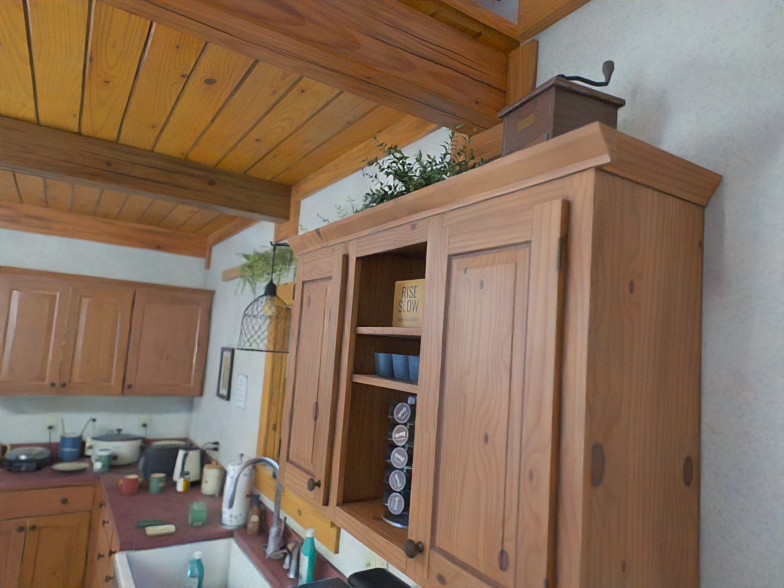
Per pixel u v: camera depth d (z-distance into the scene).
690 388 0.923
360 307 1.473
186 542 2.458
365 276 1.485
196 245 4.336
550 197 0.876
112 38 1.523
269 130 2.086
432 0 1.283
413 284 1.398
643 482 0.842
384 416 1.501
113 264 4.022
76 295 3.596
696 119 1.004
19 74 1.793
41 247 3.790
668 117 1.051
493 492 0.886
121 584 2.060
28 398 3.719
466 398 0.969
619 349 0.824
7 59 1.699
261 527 2.543
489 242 0.962
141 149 2.412
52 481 3.241
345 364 1.432
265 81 1.696
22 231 3.736
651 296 0.873
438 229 1.134
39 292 3.495
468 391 0.966
